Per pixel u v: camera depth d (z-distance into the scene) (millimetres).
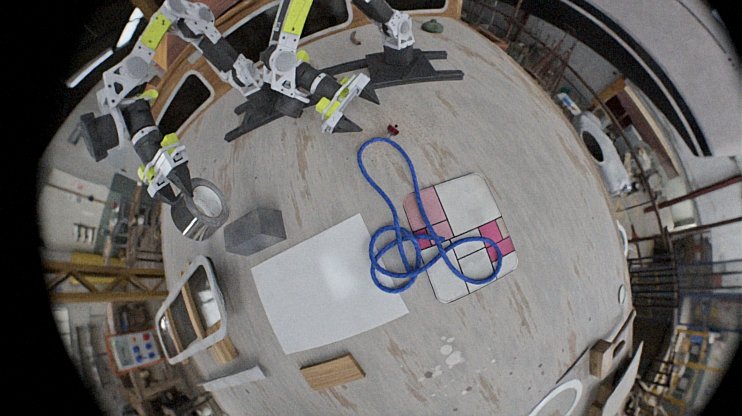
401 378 266
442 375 266
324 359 277
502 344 283
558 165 419
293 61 230
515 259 340
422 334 300
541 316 295
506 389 237
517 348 275
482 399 234
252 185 402
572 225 360
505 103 485
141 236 1262
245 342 269
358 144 430
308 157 422
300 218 374
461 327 302
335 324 304
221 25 287
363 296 324
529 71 988
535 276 327
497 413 210
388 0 1233
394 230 366
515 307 308
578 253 336
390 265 345
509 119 462
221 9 234
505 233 358
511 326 295
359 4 244
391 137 435
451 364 274
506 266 336
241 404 182
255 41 1289
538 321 292
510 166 411
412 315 314
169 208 391
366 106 471
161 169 112
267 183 402
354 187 395
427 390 254
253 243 301
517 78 557
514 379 245
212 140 473
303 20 179
